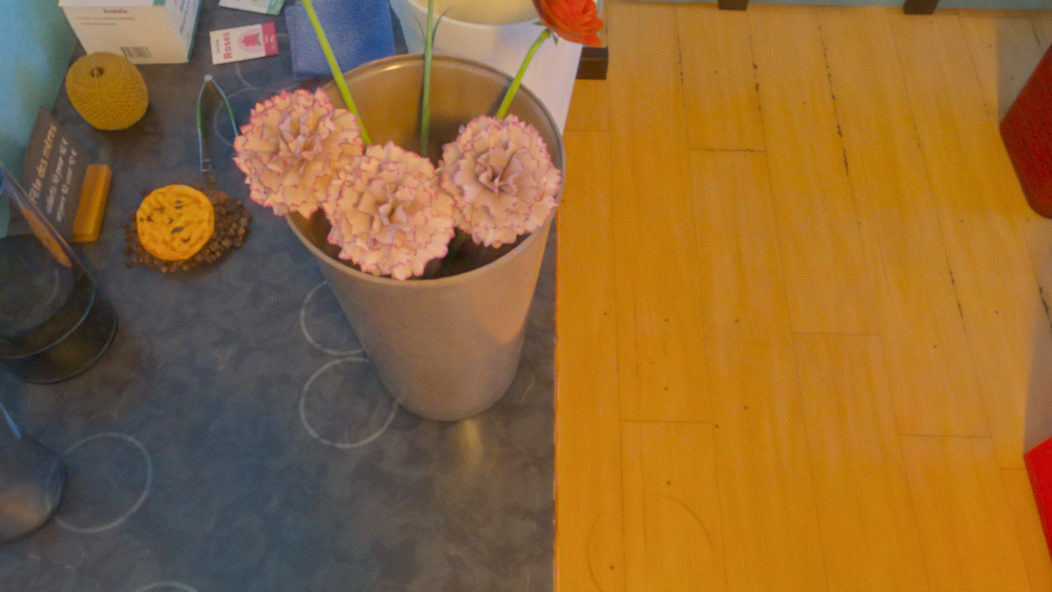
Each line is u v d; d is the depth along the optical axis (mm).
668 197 2146
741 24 2431
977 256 2081
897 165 2206
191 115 1087
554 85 850
